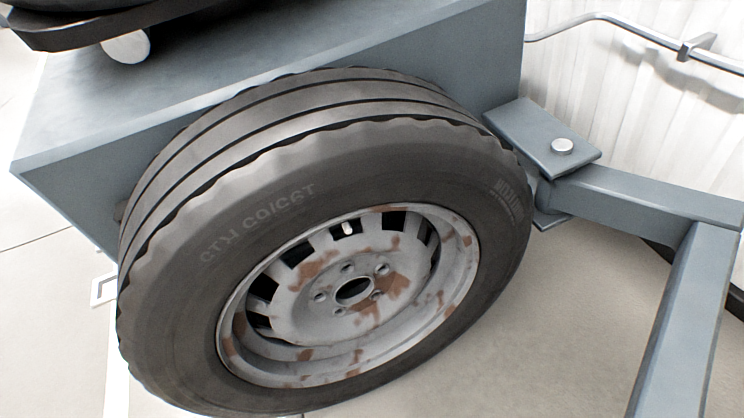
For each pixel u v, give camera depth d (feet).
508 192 1.888
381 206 1.669
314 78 1.670
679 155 2.713
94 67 2.315
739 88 2.251
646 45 2.544
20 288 4.048
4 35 8.802
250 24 2.351
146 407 3.040
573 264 3.214
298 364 2.402
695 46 2.161
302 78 1.672
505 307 3.073
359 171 1.457
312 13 2.308
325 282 2.070
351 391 2.593
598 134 3.286
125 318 1.576
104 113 1.947
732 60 2.049
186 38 2.371
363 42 2.023
